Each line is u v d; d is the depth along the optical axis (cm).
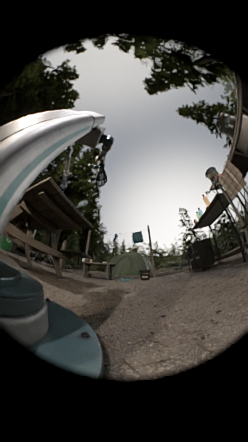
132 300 46.9
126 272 366.3
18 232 54.9
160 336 8.9
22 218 100.2
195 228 143.2
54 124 12.7
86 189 925.1
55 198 70.3
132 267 395.9
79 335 6.1
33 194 64.0
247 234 36.2
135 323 18.0
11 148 5.2
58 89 354.7
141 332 12.2
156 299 43.5
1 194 5.4
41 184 56.9
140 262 411.7
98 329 13.1
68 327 7.7
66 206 79.4
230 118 34.5
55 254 99.0
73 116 20.3
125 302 43.1
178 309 22.7
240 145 30.9
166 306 29.4
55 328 5.4
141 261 416.0
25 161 8.6
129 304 39.2
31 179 12.2
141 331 12.7
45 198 64.1
